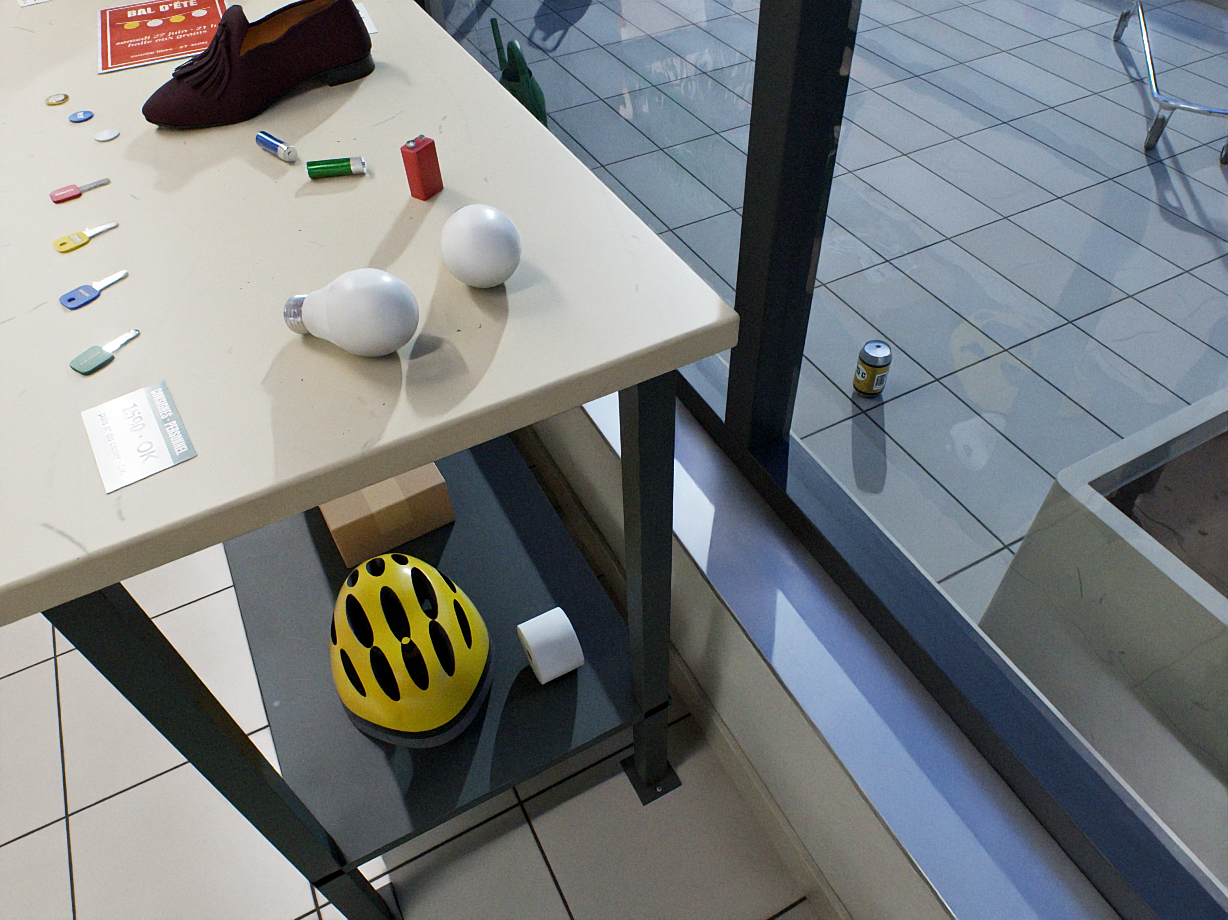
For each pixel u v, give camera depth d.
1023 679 0.949
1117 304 1.963
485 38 3.166
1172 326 1.903
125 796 1.241
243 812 0.763
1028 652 1.165
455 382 0.557
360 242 0.675
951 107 2.668
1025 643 1.163
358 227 0.691
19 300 0.636
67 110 0.863
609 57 3.011
